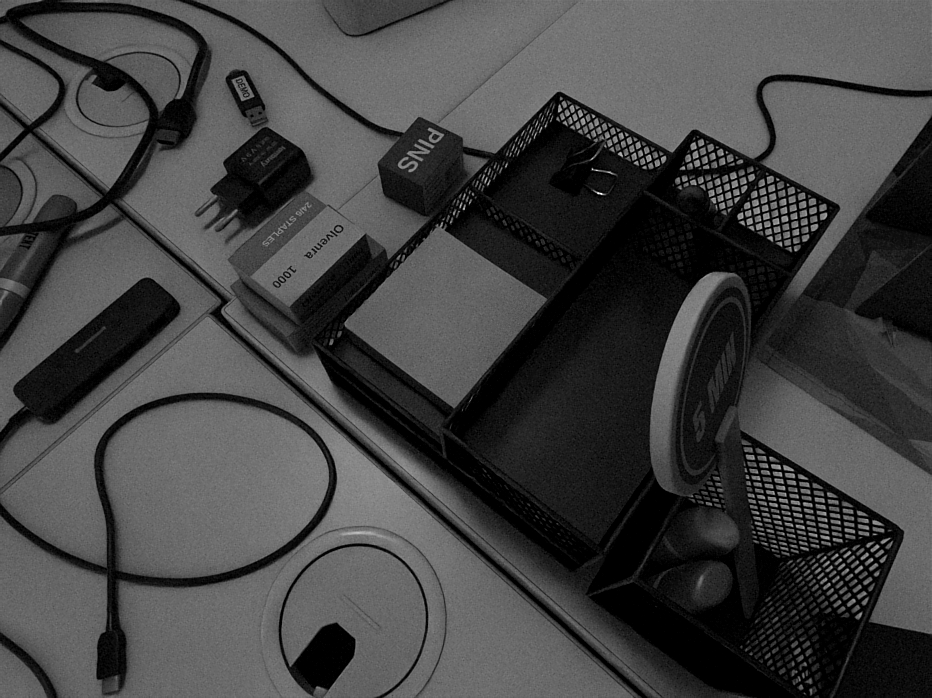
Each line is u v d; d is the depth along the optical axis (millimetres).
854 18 472
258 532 337
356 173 426
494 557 320
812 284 375
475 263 327
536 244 351
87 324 386
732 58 456
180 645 315
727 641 206
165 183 425
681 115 434
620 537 314
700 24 471
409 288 319
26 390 368
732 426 200
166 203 418
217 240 405
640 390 313
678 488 178
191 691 306
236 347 384
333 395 350
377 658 310
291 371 357
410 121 445
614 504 289
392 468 346
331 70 467
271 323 346
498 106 439
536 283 340
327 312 359
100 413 367
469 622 317
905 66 450
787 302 371
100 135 442
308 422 363
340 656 417
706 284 171
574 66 455
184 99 445
